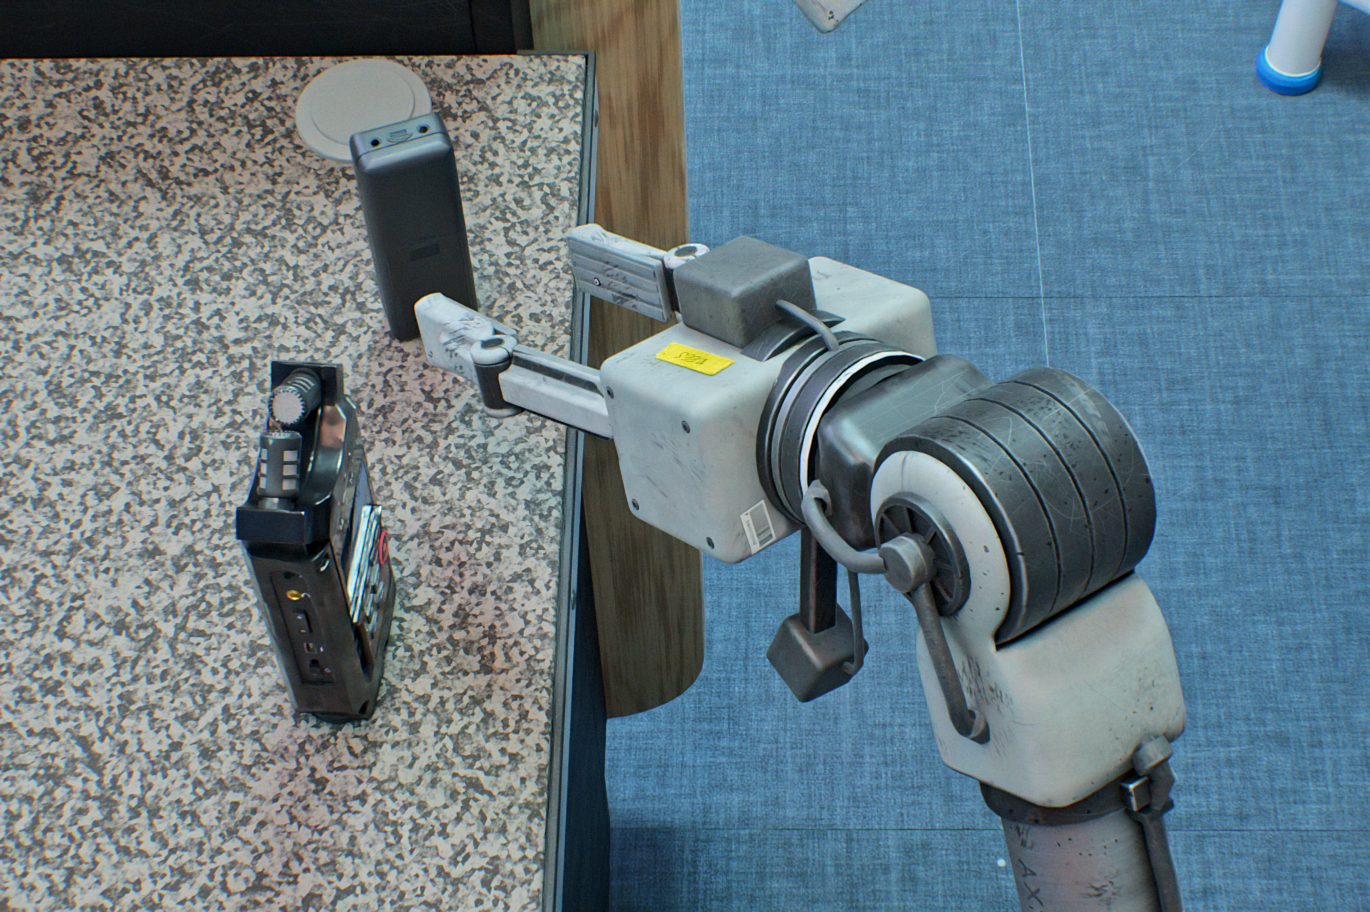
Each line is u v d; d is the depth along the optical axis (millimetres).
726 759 1895
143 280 1044
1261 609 1955
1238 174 2207
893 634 1952
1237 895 1819
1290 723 1897
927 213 2192
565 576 955
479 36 1104
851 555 730
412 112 1086
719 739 1904
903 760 1890
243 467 989
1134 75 2277
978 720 737
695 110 2269
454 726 920
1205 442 2046
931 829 1857
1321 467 2029
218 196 1069
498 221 1056
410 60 1111
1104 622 734
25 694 933
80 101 1103
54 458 994
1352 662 1926
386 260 976
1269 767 1877
